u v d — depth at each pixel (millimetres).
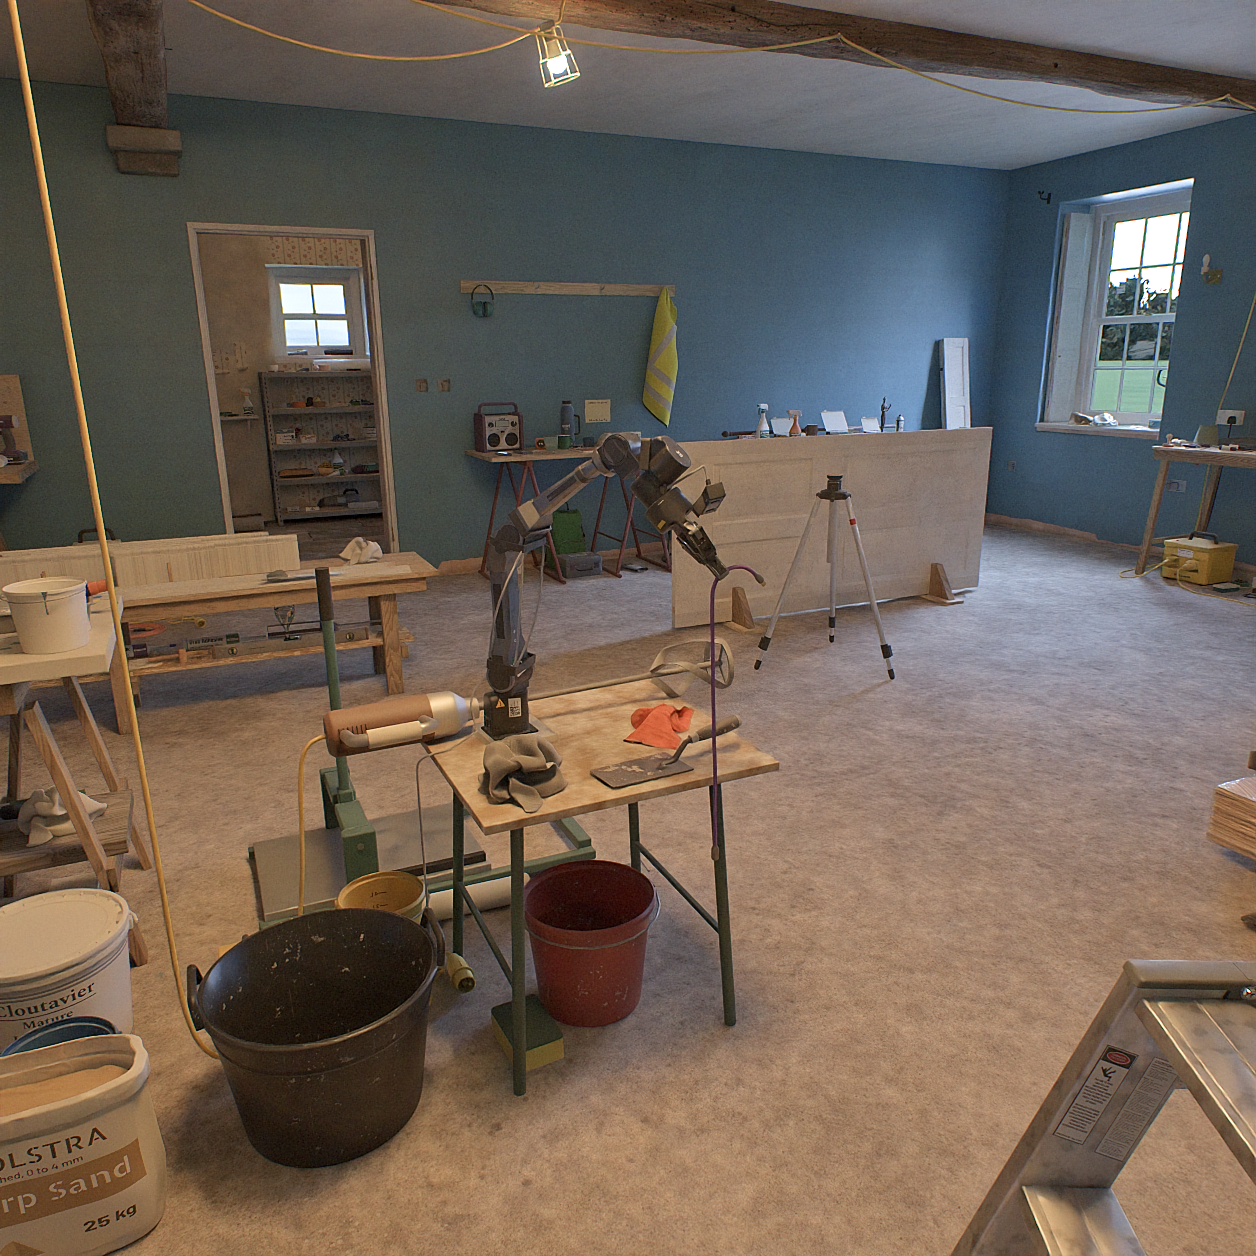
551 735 1909
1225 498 6085
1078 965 2167
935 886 2498
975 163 7012
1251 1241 1488
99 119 4881
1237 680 4048
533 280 5997
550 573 6133
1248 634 4710
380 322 5681
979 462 5427
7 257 4862
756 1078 1838
